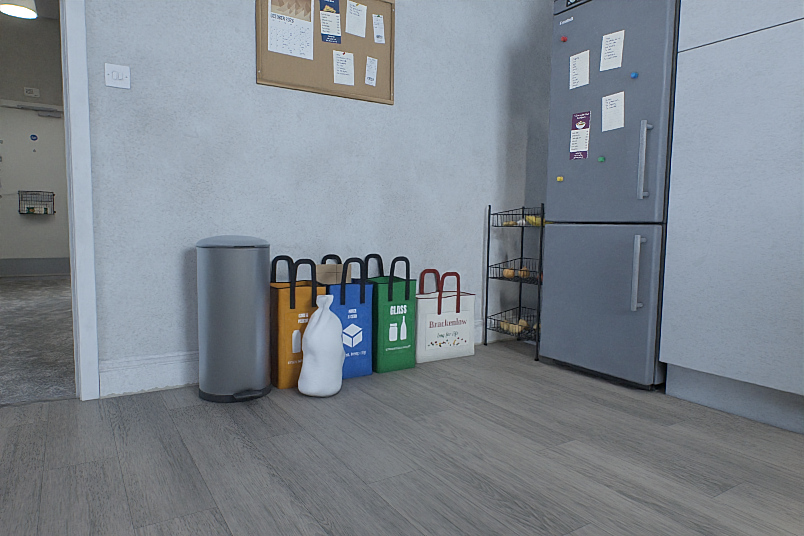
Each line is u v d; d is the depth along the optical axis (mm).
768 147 1807
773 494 1393
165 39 2091
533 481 1444
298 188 2441
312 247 2504
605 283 2330
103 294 2048
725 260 1938
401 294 2502
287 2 2331
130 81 2037
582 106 2399
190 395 2113
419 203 2814
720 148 1939
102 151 2006
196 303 2239
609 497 1365
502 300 3203
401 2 2652
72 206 1969
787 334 1779
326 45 2447
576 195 2445
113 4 1986
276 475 1455
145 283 2125
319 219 2511
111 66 1992
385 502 1323
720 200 1946
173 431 1748
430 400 2098
